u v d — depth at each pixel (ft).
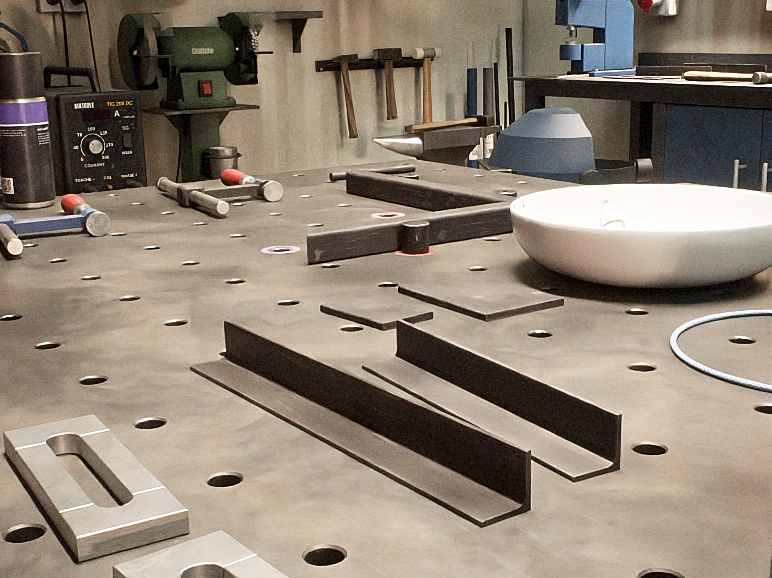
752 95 9.347
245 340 2.323
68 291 3.125
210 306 2.915
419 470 1.779
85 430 1.913
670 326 2.616
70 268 3.433
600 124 13.529
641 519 1.606
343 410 2.031
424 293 2.917
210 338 2.610
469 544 1.542
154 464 1.856
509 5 14.263
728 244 2.767
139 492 1.650
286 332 2.646
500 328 2.635
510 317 2.731
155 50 10.482
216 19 12.017
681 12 12.201
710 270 2.803
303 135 12.906
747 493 1.685
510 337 2.557
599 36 11.505
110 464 1.759
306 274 3.267
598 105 13.507
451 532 1.580
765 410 2.080
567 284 3.062
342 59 12.678
